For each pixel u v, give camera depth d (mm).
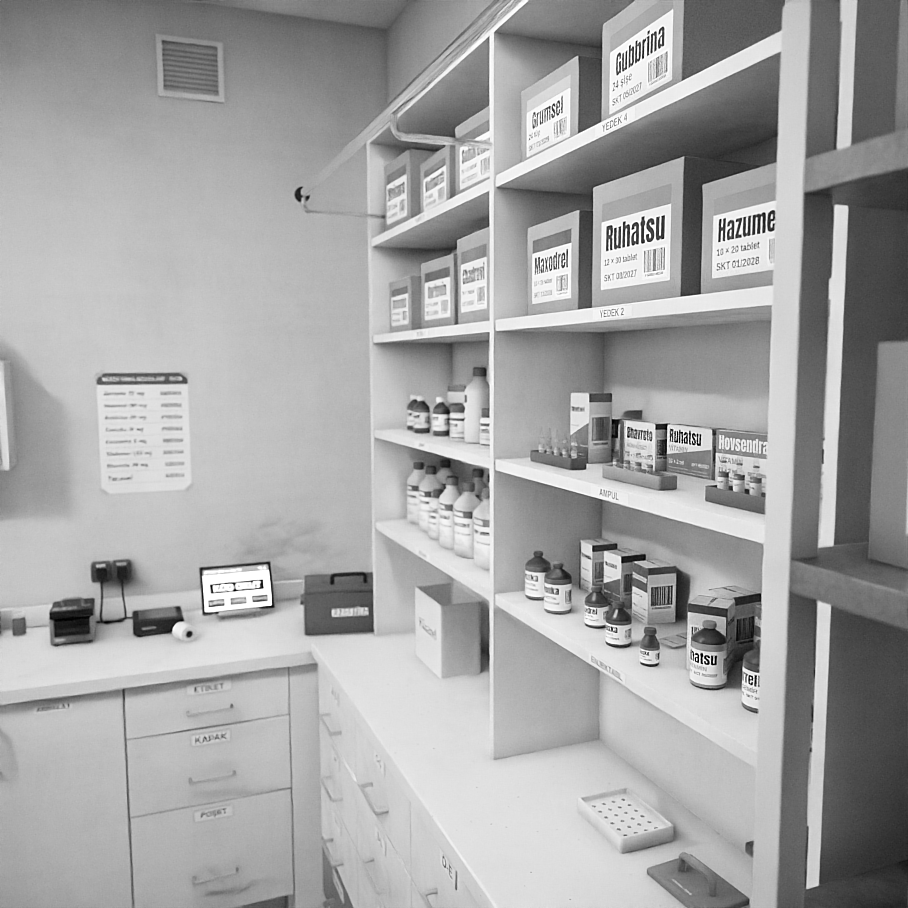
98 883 2466
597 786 1667
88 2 2780
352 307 3199
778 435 785
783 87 760
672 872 1364
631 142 1326
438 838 1534
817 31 733
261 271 3064
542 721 1814
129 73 2844
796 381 762
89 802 2436
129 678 2424
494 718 1770
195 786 2543
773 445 791
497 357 1694
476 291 1853
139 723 2465
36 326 2815
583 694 1845
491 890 1339
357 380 3233
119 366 2920
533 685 1797
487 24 1165
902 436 736
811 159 735
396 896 1859
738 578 1421
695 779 1554
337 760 2339
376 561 2573
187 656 2573
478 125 1811
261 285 3069
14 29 2710
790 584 780
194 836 2556
